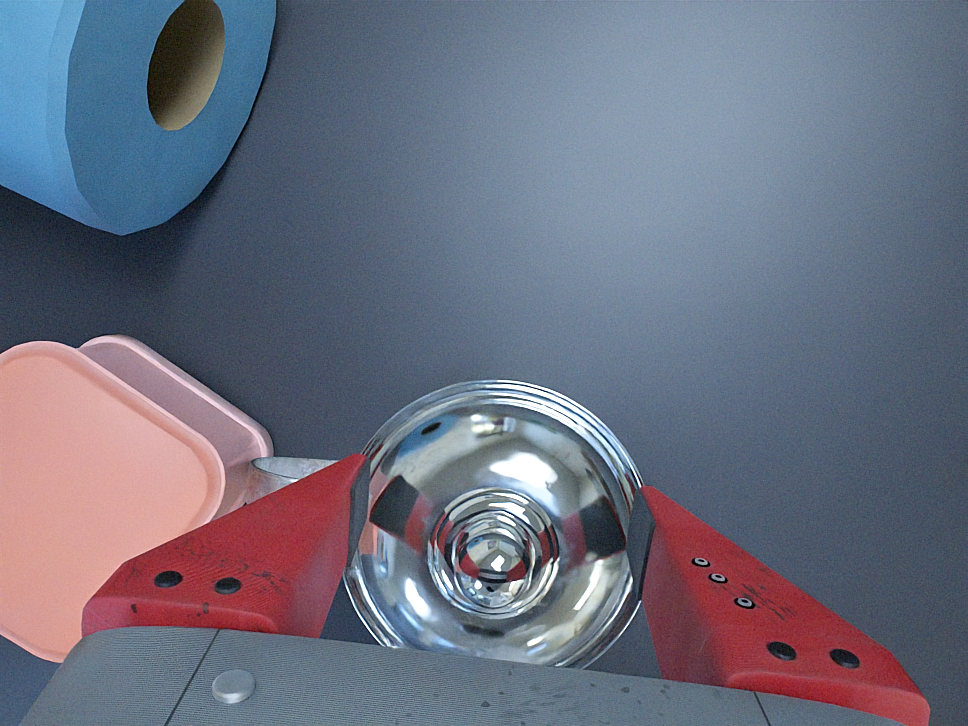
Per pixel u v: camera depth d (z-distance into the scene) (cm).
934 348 28.7
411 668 11.3
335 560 17.3
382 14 29.2
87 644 11.6
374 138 29.4
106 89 20.5
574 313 29.2
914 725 12.6
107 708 10.2
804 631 13.7
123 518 20.5
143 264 29.9
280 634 12.9
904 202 28.6
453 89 29.2
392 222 29.5
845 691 12.5
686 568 15.8
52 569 20.2
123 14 19.8
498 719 10.5
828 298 28.8
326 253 29.6
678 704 11.1
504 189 29.2
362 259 29.5
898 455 28.9
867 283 28.7
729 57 28.7
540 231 29.2
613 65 28.9
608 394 29.3
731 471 29.2
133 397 20.9
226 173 29.7
